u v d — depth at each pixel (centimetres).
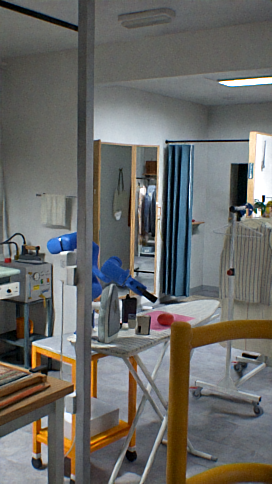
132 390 317.3
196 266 788.4
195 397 415.5
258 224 429.0
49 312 463.2
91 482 301.5
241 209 392.4
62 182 448.6
